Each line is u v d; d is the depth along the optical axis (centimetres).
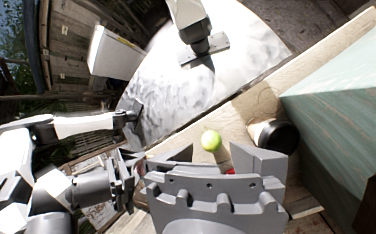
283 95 11.6
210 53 22.6
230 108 18.8
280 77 12.1
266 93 14.4
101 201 8.0
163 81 32.4
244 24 15.7
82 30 43.8
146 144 45.1
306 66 8.5
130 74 89.5
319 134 6.1
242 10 14.2
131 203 11.7
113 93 180.0
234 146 8.7
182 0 6.5
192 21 10.3
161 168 5.7
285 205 14.3
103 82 119.1
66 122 15.4
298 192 12.3
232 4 14.6
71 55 54.6
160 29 99.9
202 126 22.8
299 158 12.2
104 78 115.1
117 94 181.3
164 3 83.6
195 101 28.8
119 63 69.0
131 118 39.3
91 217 48.3
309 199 10.1
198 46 19.2
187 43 15.8
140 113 42.0
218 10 17.1
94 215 51.8
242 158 6.4
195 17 9.5
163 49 29.2
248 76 19.9
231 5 14.8
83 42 54.2
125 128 52.3
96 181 8.7
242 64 19.8
